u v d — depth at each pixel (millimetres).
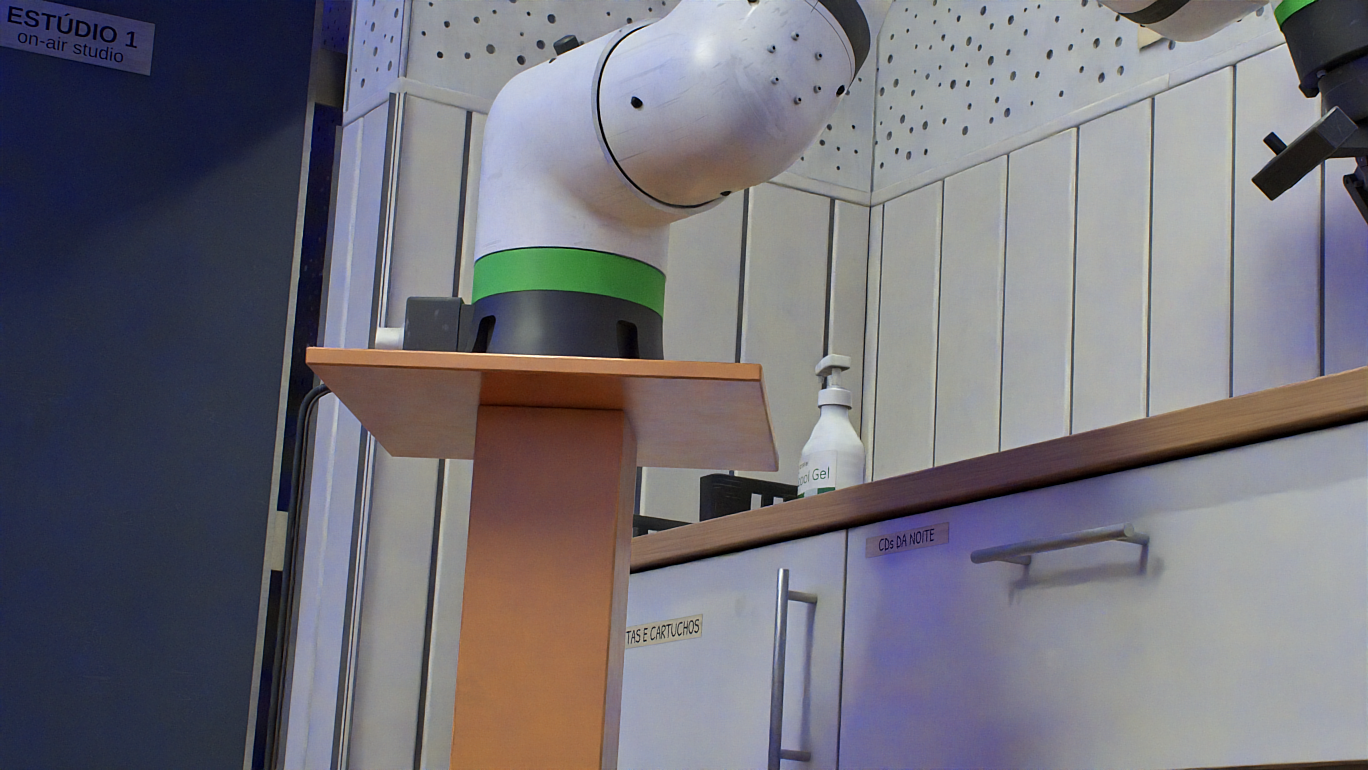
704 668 2201
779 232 2872
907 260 2863
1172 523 1709
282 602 1737
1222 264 2404
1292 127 2352
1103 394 2524
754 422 1726
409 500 2577
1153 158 2526
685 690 2223
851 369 2893
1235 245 2392
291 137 4300
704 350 2793
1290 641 1596
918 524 1962
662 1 2846
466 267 2656
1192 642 1673
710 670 2192
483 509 1699
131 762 3998
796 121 1615
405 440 1851
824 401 2282
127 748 3999
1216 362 2388
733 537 2175
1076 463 1790
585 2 2791
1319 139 2029
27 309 4058
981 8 2824
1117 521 1758
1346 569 1565
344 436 2625
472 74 2702
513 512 1697
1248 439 1659
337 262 2721
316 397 1779
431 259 2636
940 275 2810
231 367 4182
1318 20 2089
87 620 4009
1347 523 1571
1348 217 2271
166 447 4112
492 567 1689
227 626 4101
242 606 4117
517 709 1666
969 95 2815
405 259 2620
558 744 1659
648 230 1747
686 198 1688
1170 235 2476
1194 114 2475
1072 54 2665
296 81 4323
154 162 4191
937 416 2761
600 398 1679
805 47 1620
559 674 1670
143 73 4208
